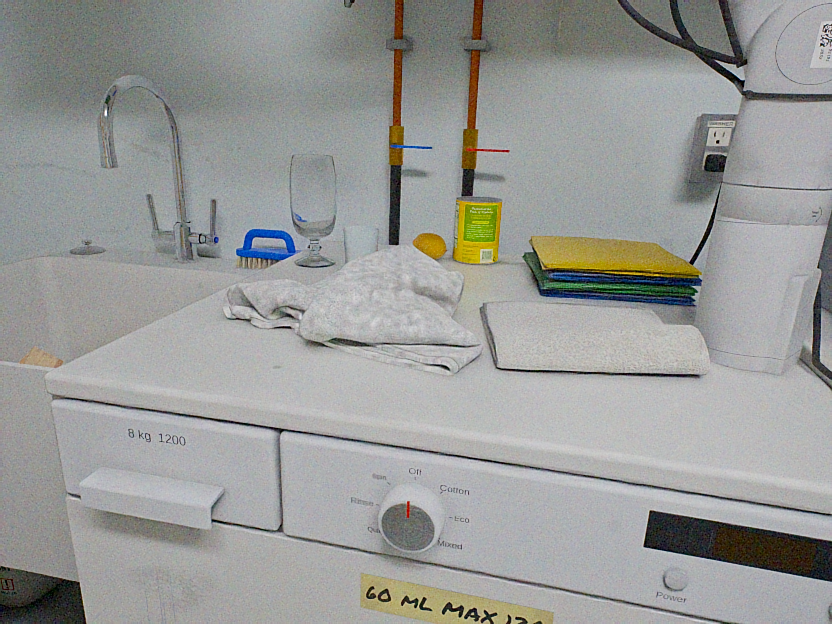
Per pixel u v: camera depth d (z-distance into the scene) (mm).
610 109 1027
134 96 1223
